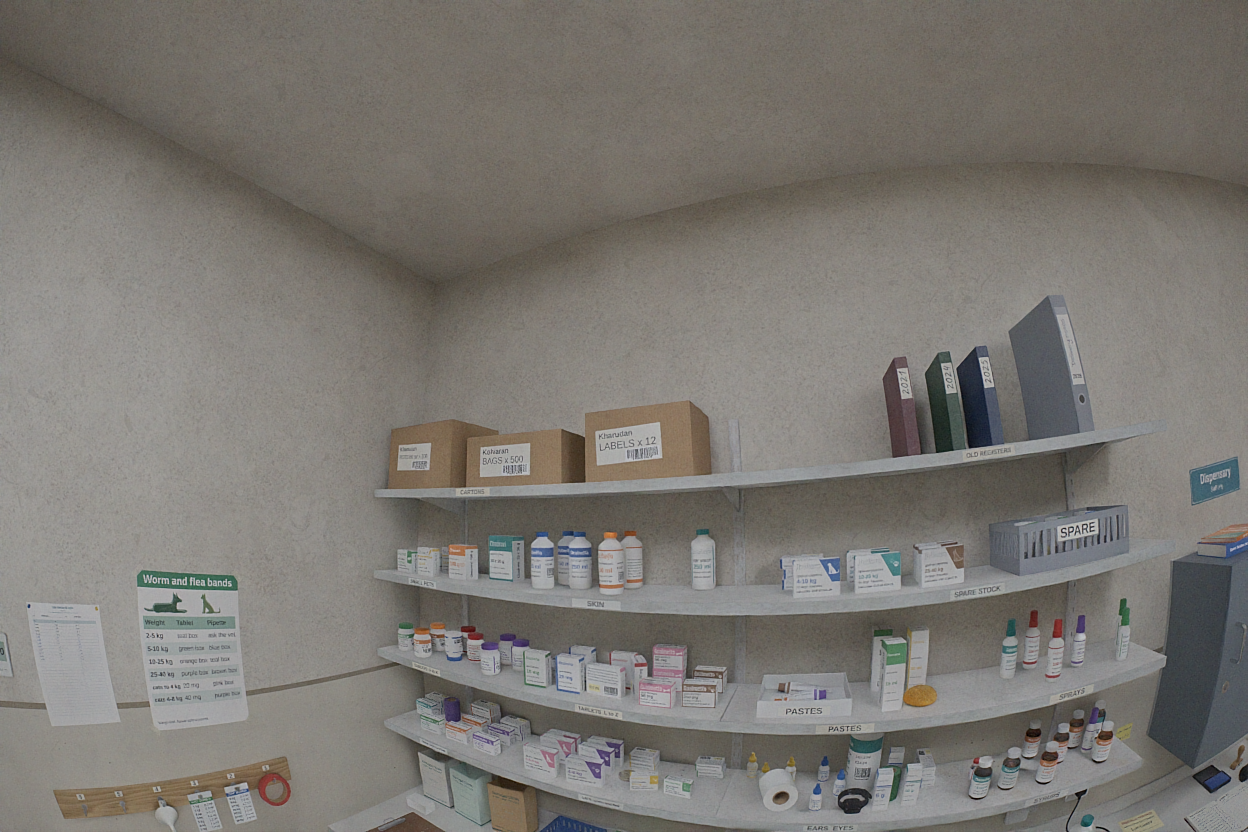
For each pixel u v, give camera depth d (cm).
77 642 45.4
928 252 99.5
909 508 93.3
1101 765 38.8
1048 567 58.6
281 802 76.6
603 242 145.0
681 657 100.8
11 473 37.3
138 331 71.6
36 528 42.1
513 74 83.4
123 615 59.4
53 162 38.9
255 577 97.3
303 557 113.1
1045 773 46.6
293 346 117.3
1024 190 86.3
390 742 124.5
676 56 79.3
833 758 87.1
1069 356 61.3
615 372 134.1
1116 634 53.2
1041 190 83.4
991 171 91.7
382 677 129.6
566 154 111.6
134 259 68.5
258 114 76.8
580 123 100.3
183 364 84.1
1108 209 71.0
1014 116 71.9
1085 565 52.9
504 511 142.4
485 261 164.3
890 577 77.2
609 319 138.4
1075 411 59.6
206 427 89.9
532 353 148.7
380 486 144.6
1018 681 61.6
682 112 96.3
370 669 126.1
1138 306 65.8
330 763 101.0
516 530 139.2
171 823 44.7
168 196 75.0
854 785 73.6
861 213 109.4
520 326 153.2
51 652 37.7
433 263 162.4
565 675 102.1
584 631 123.4
